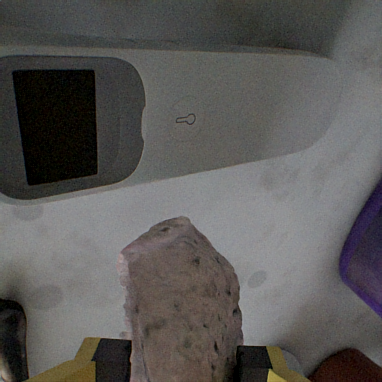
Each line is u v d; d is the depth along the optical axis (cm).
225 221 20.7
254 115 14.4
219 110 13.2
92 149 11.2
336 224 25.5
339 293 30.8
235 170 19.1
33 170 10.4
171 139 12.6
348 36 17.8
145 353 11.1
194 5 14.1
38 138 10.1
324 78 15.8
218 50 12.1
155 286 12.2
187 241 14.7
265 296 26.3
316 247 25.9
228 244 21.8
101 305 20.0
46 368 20.7
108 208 17.1
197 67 11.8
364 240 25.1
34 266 17.0
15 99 9.3
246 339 28.2
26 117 9.6
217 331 13.3
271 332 29.3
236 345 16.1
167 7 13.7
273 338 29.9
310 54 14.9
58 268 17.6
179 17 14.1
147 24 13.7
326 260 27.3
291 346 32.0
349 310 33.2
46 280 17.7
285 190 21.5
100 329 20.9
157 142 12.3
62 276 18.0
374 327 37.6
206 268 13.1
